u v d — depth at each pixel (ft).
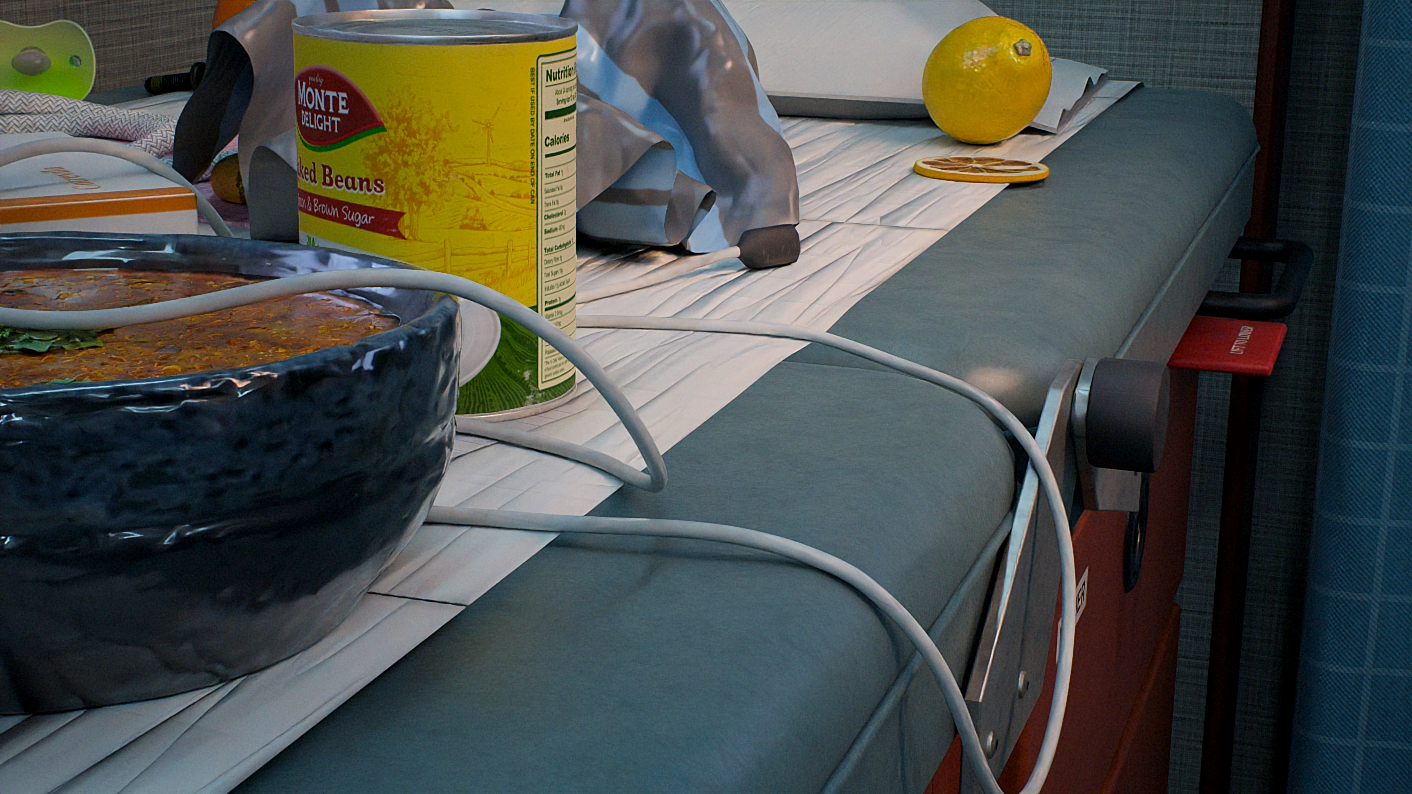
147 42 4.777
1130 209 3.165
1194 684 5.464
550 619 1.510
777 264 2.626
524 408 1.958
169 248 1.682
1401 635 4.708
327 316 1.551
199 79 4.085
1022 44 3.473
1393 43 4.428
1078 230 2.974
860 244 2.787
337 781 1.254
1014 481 2.108
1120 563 3.496
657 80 2.849
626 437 1.913
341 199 1.899
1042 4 5.189
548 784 1.260
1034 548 2.096
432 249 1.888
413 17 2.076
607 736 1.327
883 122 3.888
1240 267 5.189
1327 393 4.681
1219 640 5.404
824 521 1.740
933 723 1.828
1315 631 4.762
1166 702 4.459
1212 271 3.801
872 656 1.614
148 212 1.886
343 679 1.374
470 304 1.907
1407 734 4.757
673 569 1.617
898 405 2.079
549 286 1.955
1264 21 5.036
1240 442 5.273
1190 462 4.452
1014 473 2.120
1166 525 4.121
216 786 1.223
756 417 2.021
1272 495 5.624
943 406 2.090
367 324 1.524
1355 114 4.540
